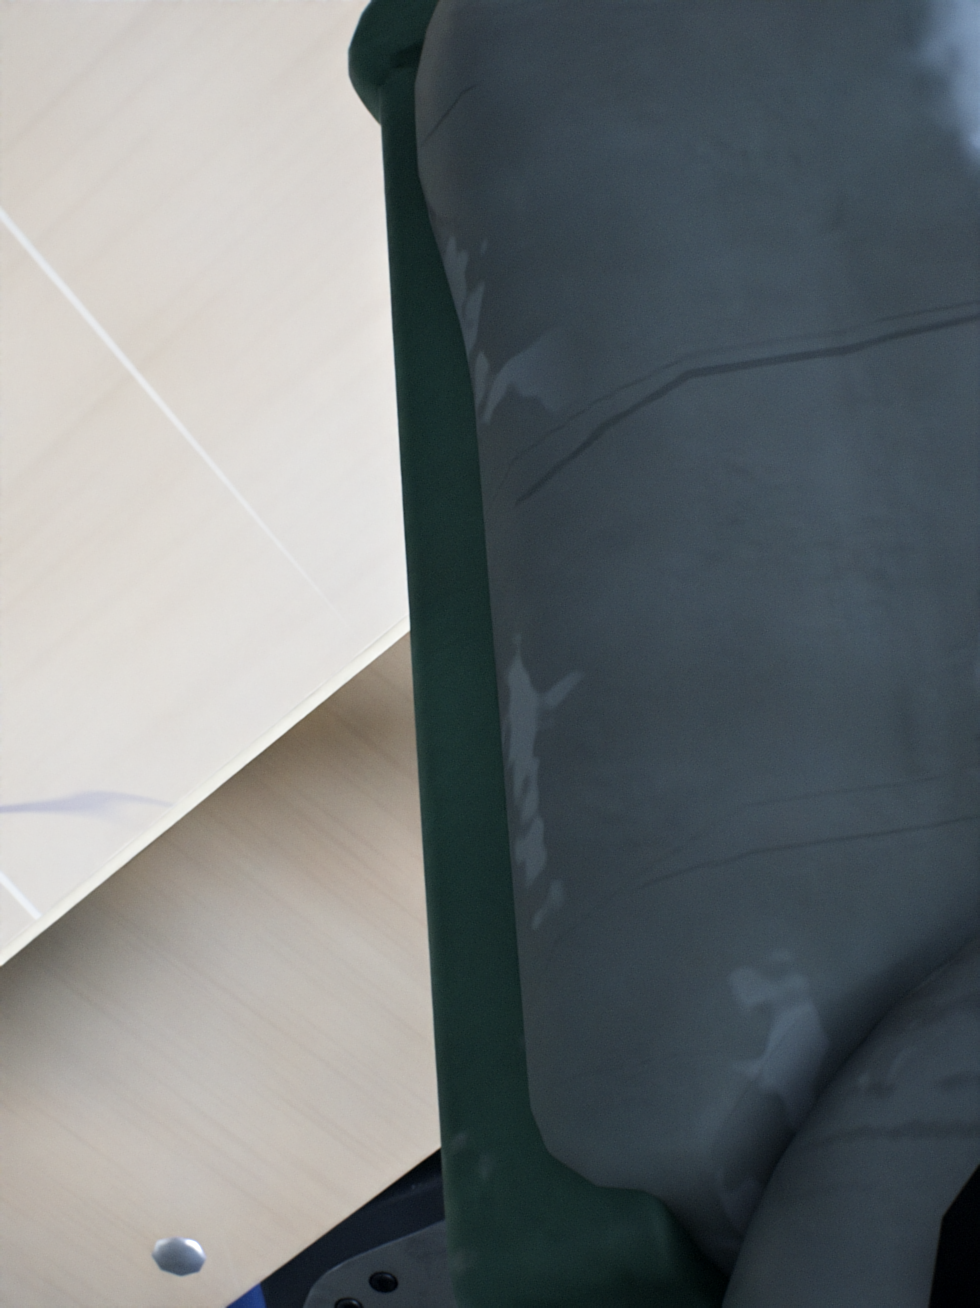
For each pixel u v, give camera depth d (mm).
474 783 56
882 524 55
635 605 55
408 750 701
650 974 51
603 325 59
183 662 324
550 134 62
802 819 52
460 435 61
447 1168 52
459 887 55
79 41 290
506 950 54
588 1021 51
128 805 333
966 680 53
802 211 59
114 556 318
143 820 334
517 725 56
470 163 63
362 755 703
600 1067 51
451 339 63
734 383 58
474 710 57
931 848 51
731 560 55
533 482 58
